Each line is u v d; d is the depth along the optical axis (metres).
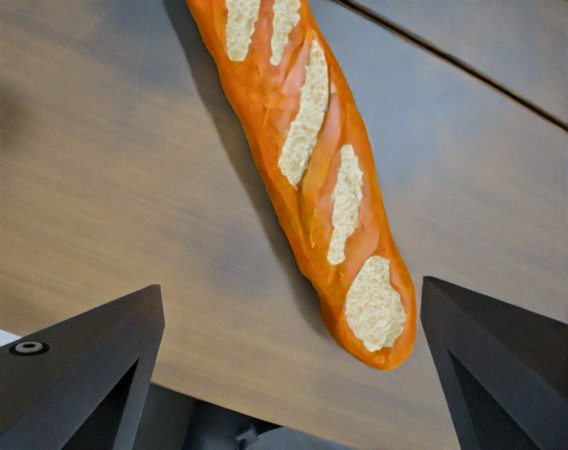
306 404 0.316
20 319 0.283
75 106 0.261
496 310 0.115
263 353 0.305
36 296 0.281
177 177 0.275
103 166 0.270
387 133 0.283
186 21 0.258
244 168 0.278
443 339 0.129
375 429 0.326
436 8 0.270
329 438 0.324
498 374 0.102
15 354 0.104
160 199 0.277
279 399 0.313
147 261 0.284
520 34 0.278
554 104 0.290
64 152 0.266
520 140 0.293
